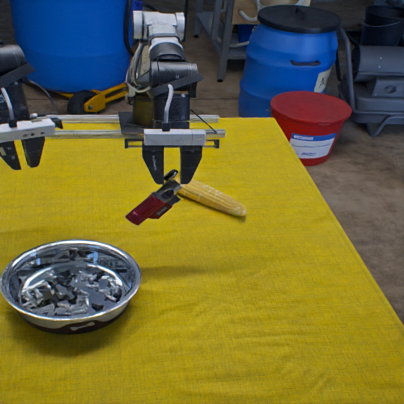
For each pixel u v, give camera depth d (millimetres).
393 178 2618
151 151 982
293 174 1396
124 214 1216
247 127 1582
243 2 2999
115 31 2765
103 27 2707
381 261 2128
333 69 3657
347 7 4778
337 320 1007
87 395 849
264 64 2678
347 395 881
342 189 2514
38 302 973
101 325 945
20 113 971
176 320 980
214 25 3111
